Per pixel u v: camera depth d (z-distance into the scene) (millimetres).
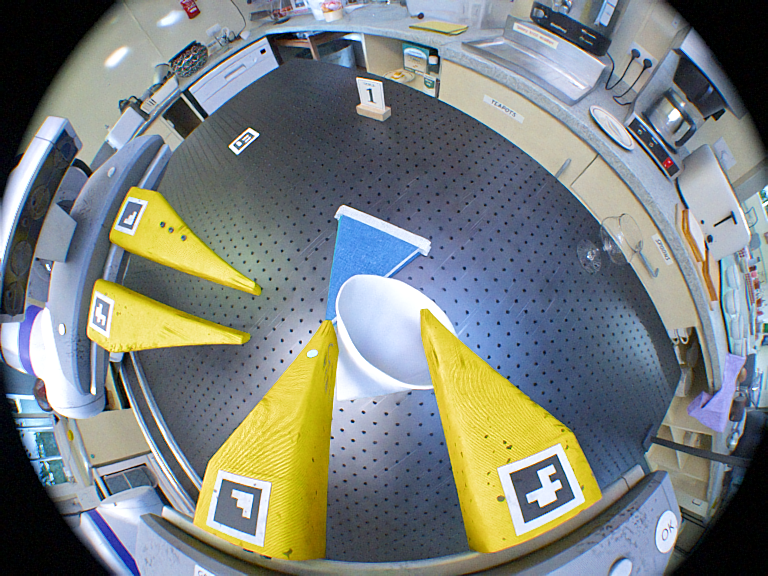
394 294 140
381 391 103
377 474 306
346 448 319
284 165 442
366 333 145
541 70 333
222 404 343
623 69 235
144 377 358
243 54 701
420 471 303
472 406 56
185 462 302
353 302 126
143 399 349
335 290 352
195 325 74
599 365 311
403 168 415
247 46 688
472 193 395
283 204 418
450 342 81
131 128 517
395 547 261
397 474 304
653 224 289
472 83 442
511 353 334
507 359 333
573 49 239
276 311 373
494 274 362
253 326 371
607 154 293
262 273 390
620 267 345
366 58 635
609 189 362
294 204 415
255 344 364
